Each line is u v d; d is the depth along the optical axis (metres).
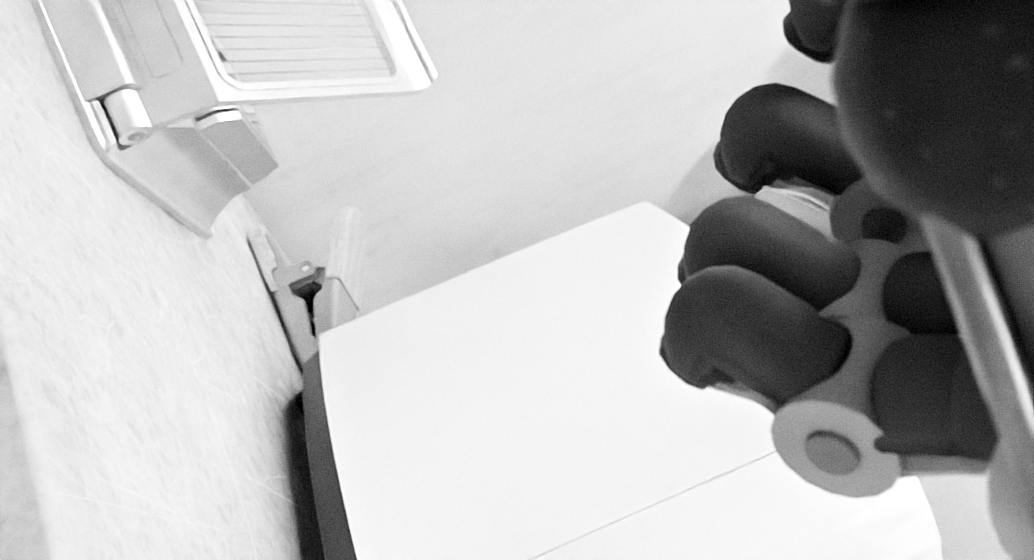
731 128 0.091
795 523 0.324
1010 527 0.054
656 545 0.319
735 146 0.091
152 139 0.371
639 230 0.470
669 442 0.337
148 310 0.325
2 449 0.207
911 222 0.089
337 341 0.474
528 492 0.337
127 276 0.320
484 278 0.479
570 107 0.714
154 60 0.362
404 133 0.665
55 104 0.330
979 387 0.068
